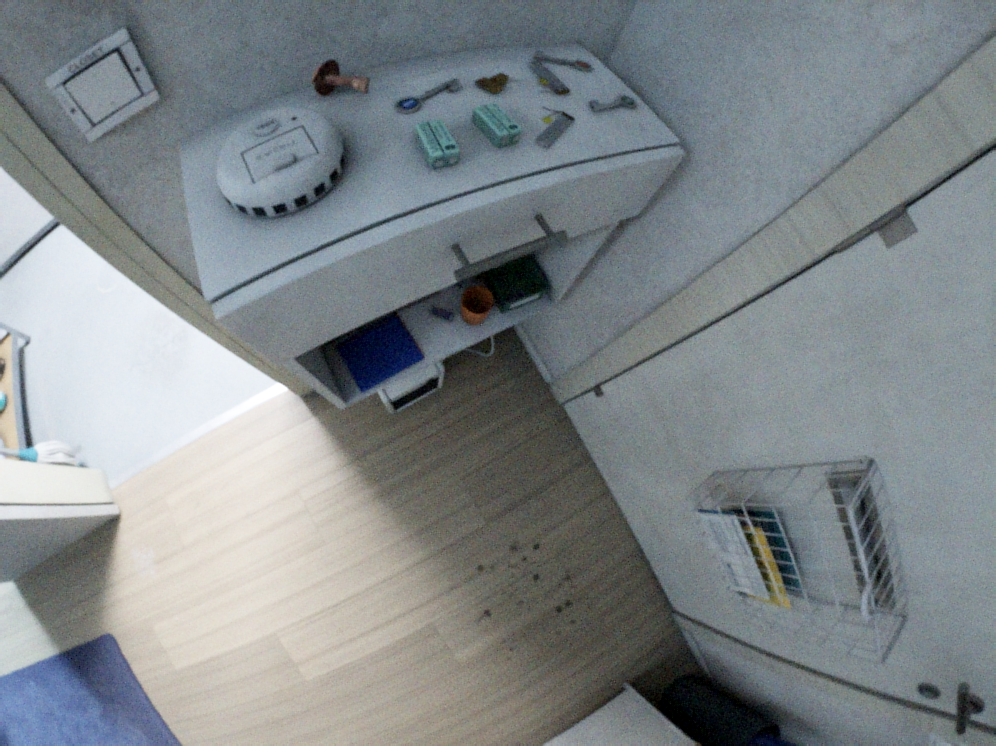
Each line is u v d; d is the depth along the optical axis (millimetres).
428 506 1112
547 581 1112
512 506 1155
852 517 317
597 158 331
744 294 457
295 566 991
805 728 586
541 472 1198
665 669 1085
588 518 1185
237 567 950
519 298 747
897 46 130
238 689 832
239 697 824
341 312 332
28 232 897
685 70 359
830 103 232
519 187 302
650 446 883
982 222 141
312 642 936
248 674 858
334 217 262
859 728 392
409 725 911
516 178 306
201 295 477
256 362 762
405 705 930
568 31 369
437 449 1160
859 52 168
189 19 159
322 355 670
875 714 352
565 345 1051
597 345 902
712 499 734
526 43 369
